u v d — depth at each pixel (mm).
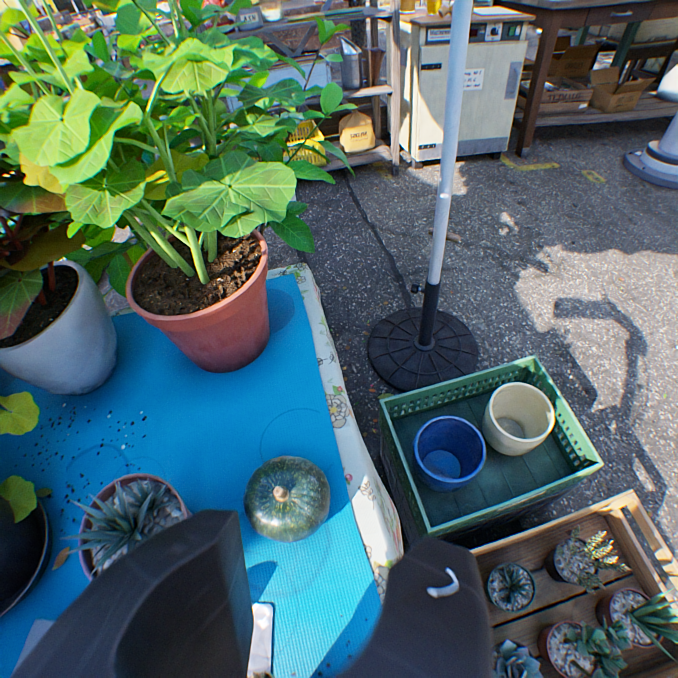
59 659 57
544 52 1649
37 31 150
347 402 396
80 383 382
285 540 285
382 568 292
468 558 98
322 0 2553
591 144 2262
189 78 198
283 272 522
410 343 1301
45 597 286
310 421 380
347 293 1527
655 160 1906
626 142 2275
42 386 360
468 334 1316
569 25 1574
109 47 482
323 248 1716
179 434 383
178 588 87
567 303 1399
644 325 1299
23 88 271
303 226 592
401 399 851
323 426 376
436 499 805
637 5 1553
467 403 940
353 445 363
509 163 2109
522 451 768
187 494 343
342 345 1372
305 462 312
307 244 599
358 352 1347
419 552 101
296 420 382
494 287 1482
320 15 1407
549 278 1490
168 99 255
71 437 389
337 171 2160
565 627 557
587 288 1440
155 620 77
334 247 1713
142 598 74
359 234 1757
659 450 1006
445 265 1581
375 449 1125
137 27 473
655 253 1544
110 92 533
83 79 325
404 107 1945
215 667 100
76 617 66
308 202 1970
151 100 163
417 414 936
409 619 72
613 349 1249
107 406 411
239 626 117
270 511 283
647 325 1298
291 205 659
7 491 298
